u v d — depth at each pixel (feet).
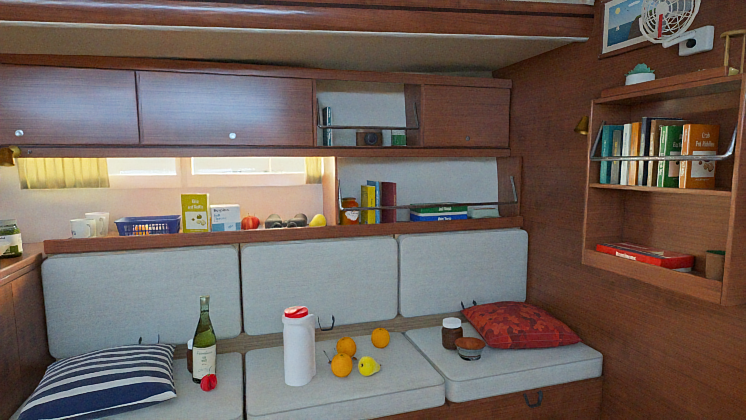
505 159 7.484
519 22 5.343
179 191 6.752
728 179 4.126
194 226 6.028
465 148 7.180
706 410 4.415
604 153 4.872
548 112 6.488
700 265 4.413
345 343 5.355
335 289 6.119
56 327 5.170
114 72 5.594
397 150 6.839
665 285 4.175
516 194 7.172
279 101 6.232
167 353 5.018
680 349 4.654
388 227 6.472
